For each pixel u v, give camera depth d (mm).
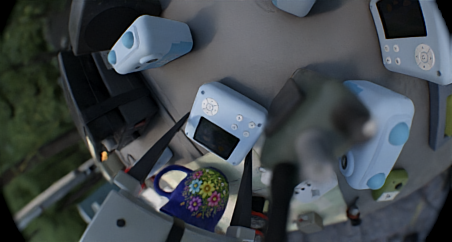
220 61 165
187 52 164
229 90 154
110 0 88
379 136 54
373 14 66
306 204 202
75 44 98
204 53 168
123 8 109
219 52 160
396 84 82
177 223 73
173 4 153
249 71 156
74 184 695
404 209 570
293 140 52
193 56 176
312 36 113
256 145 192
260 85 158
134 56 109
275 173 53
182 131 251
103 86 170
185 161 284
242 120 138
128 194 77
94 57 166
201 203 167
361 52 94
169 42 122
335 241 1243
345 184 156
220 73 171
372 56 89
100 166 495
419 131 74
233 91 158
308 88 55
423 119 67
